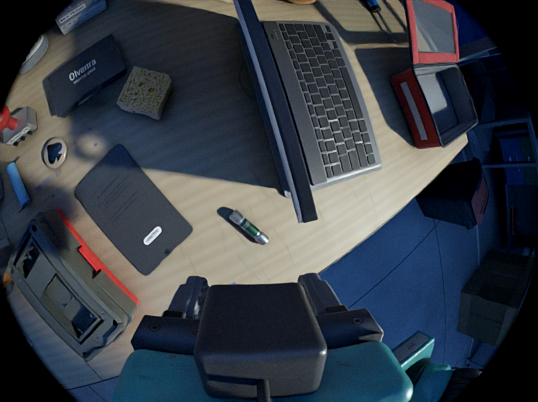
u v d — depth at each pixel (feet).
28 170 0.695
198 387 0.180
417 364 1.581
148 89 0.801
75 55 0.732
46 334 0.699
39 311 0.538
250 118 0.995
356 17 1.168
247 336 0.178
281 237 1.048
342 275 4.474
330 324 0.286
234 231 0.989
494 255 6.484
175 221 0.910
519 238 6.459
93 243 0.815
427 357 1.688
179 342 0.248
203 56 0.924
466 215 3.688
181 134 0.916
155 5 0.831
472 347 7.699
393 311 5.014
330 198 1.113
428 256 5.323
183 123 0.916
